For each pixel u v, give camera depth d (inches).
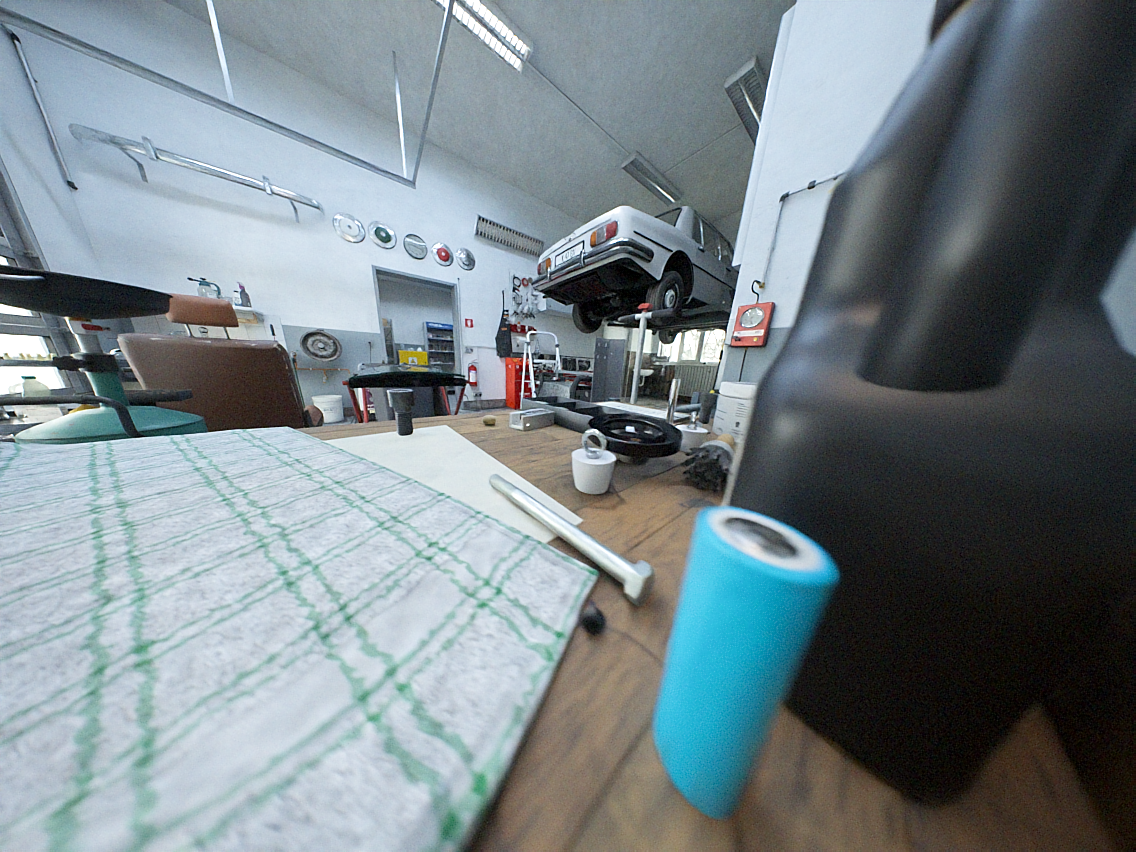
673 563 5.02
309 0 87.36
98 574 4.04
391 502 6.38
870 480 2.17
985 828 2.19
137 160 87.10
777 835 2.11
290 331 120.10
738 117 122.98
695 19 91.80
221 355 49.76
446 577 4.26
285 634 3.29
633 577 4.01
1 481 6.57
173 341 45.90
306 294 120.51
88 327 32.75
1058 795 2.38
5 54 71.07
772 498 2.75
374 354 141.88
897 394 2.10
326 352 122.28
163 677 2.81
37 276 28.01
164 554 4.48
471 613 3.67
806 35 60.51
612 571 4.38
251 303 110.99
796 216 65.35
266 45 96.58
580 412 16.77
